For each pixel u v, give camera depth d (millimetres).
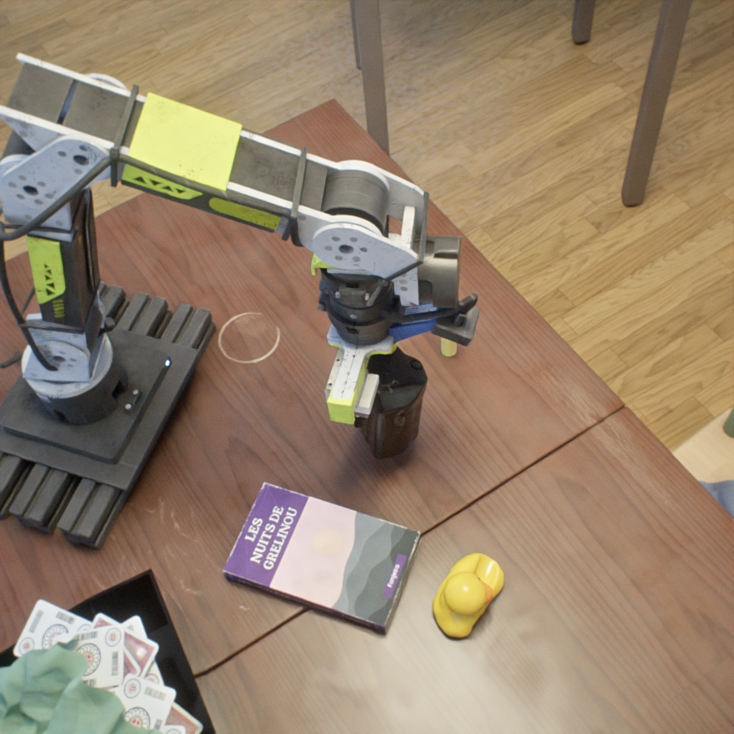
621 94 2412
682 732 931
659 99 1945
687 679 957
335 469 1103
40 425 1089
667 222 2192
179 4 2714
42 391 1032
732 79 2413
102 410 1077
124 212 1330
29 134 719
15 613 1040
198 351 1146
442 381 1154
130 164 716
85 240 896
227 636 1011
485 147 2350
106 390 1061
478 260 1245
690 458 1390
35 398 1108
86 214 870
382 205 791
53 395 1031
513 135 2365
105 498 1059
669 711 942
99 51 2632
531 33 2551
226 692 981
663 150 2306
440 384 1152
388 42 2571
